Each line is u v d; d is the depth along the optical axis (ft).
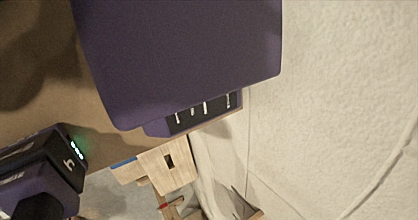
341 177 0.489
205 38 0.224
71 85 0.430
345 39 0.351
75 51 0.401
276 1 0.263
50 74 0.372
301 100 0.581
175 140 2.443
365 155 0.386
